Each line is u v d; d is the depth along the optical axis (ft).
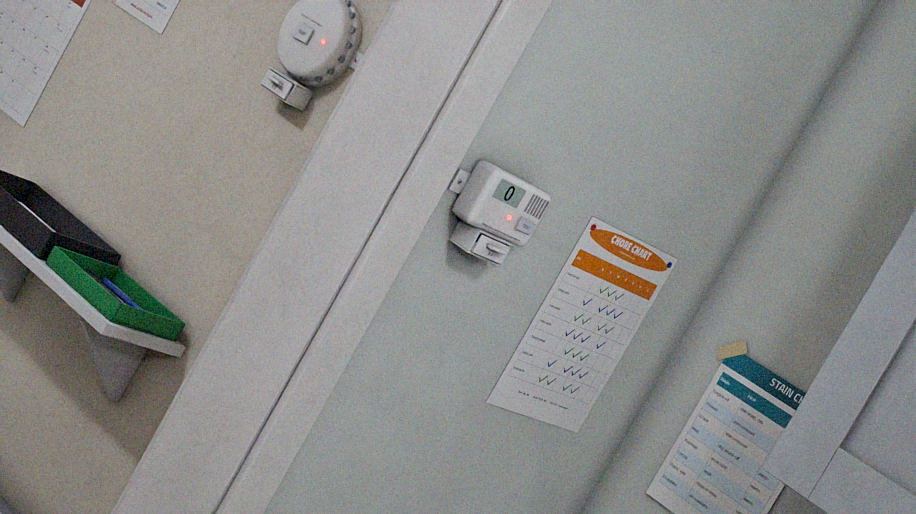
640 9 7.167
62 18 9.516
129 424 8.382
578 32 6.989
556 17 6.870
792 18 7.849
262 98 8.400
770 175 8.274
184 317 8.340
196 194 8.510
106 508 8.330
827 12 7.998
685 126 7.696
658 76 7.427
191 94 8.720
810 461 6.667
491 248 6.961
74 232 8.928
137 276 8.618
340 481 7.258
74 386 8.694
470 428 7.658
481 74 6.675
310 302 6.810
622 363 8.174
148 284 8.554
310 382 6.815
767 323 8.141
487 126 6.891
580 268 7.652
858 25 8.198
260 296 6.984
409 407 7.333
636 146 7.538
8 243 8.486
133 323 8.036
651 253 7.935
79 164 9.115
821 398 6.706
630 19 7.154
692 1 7.355
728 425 8.112
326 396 6.908
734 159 8.035
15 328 9.090
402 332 7.100
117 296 8.436
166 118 8.789
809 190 8.185
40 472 8.684
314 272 6.838
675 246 8.037
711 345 8.292
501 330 7.499
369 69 6.938
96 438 8.498
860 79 8.172
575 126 7.227
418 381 7.297
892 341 6.589
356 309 6.801
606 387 8.176
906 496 6.403
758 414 8.033
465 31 6.680
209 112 8.605
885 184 7.957
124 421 8.409
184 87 8.766
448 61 6.694
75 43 9.398
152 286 8.533
